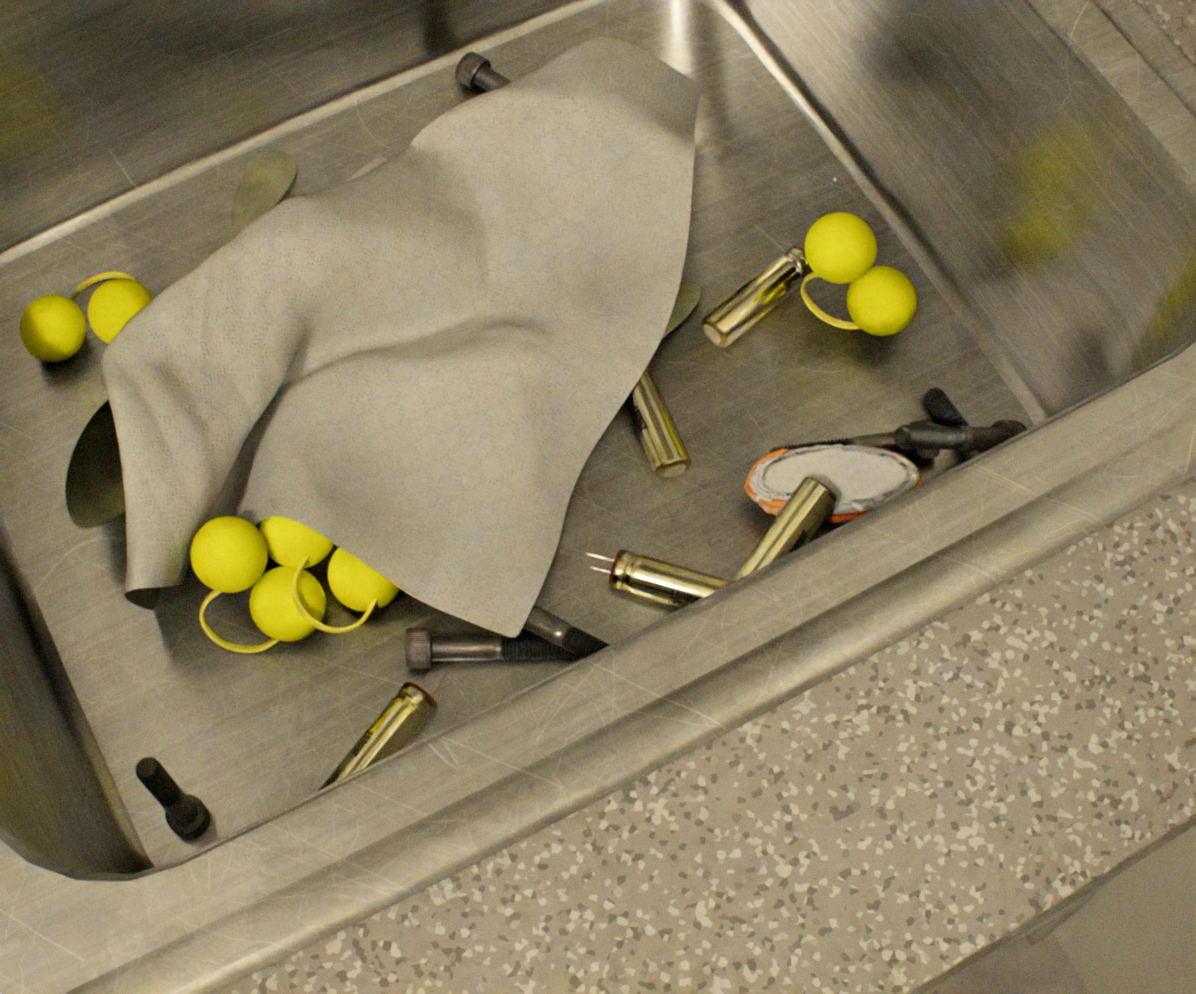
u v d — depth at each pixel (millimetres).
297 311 710
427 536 688
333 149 797
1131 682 499
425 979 462
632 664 501
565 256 751
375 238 720
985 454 533
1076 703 497
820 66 782
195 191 787
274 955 463
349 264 715
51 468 724
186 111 765
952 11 664
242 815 656
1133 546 519
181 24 722
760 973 463
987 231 713
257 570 658
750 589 511
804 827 481
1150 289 623
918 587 509
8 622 650
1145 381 542
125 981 457
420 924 469
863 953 465
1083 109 615
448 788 485
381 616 693
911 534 519
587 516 712
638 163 752
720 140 798
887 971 462
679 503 715
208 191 787
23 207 758
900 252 770
